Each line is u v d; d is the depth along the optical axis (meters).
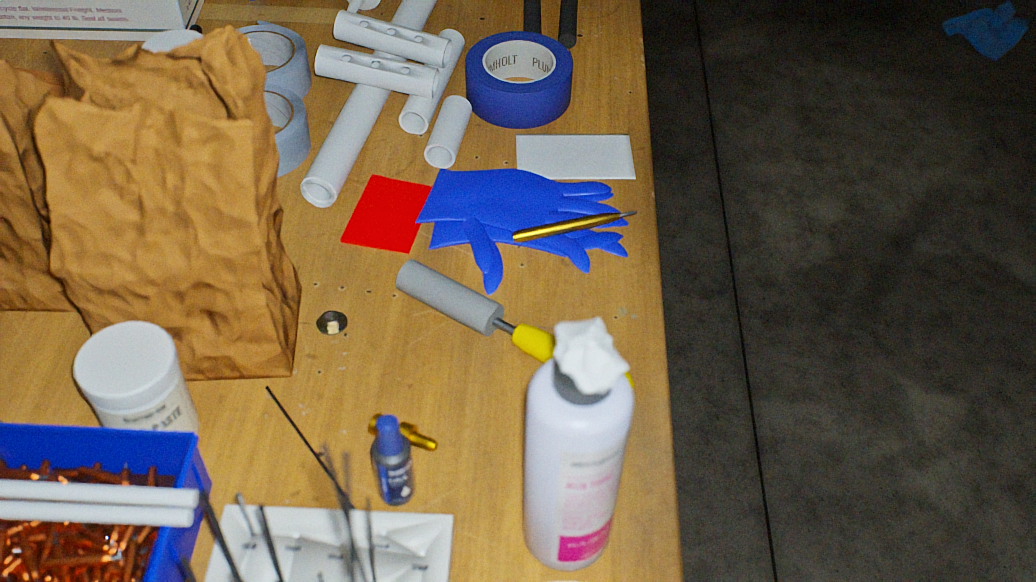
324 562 0.719
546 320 0.919
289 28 1.231
